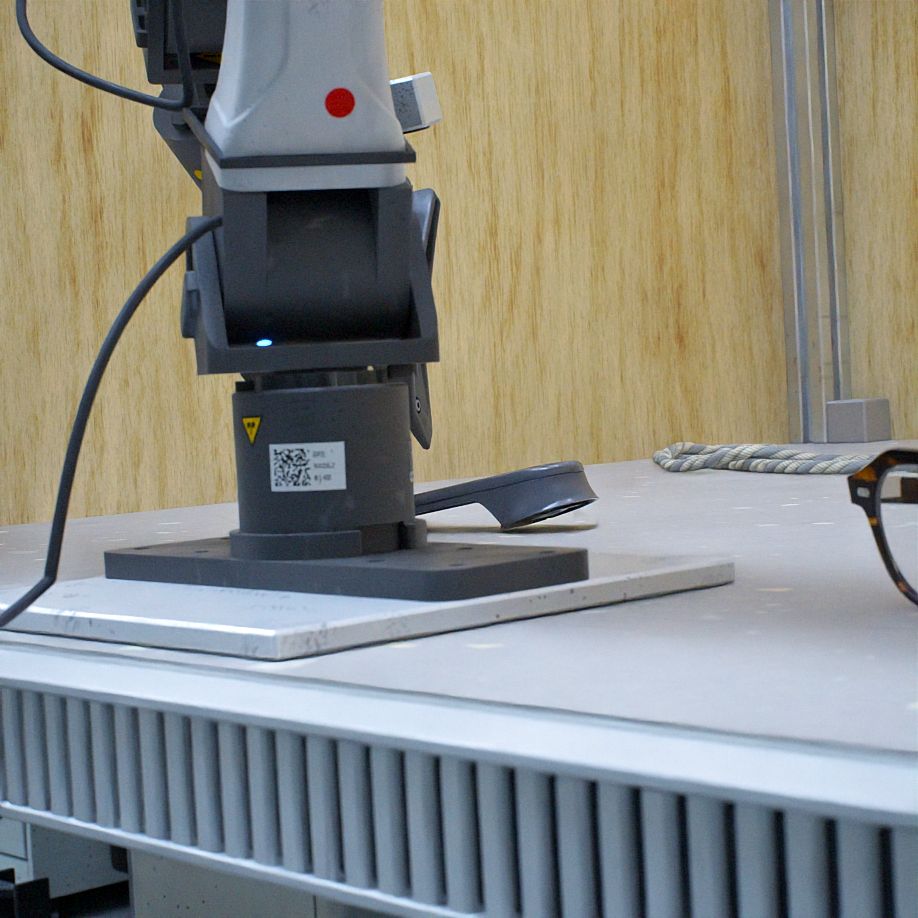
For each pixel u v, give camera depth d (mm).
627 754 432
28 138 1258
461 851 460
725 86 1703
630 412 1622
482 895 460
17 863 3364
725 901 405
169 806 548
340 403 689
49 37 1269
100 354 655
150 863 2371
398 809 479
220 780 534
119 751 565
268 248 702
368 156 692
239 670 573
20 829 3341
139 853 2386
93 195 1289
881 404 1714
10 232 1249
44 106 1266
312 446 688
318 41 676
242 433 703
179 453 1332
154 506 1319
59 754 590
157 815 553
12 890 3195
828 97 1732
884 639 559
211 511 1276
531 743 451
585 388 1588
